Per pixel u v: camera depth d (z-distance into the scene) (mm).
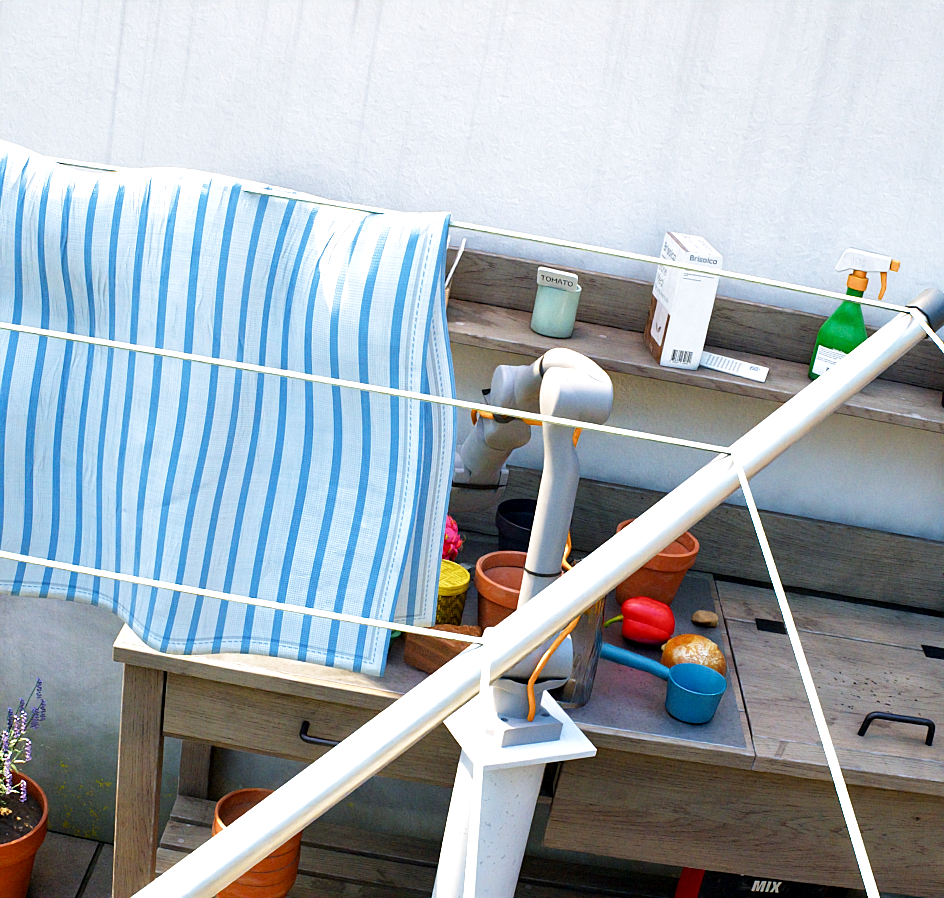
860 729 2040
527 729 1802
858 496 2453
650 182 2260
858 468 2433
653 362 2177
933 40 2148
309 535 941
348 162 2267
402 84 2215
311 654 959
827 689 2157
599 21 2165
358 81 2216
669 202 2271
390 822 2756
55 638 2629
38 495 933
